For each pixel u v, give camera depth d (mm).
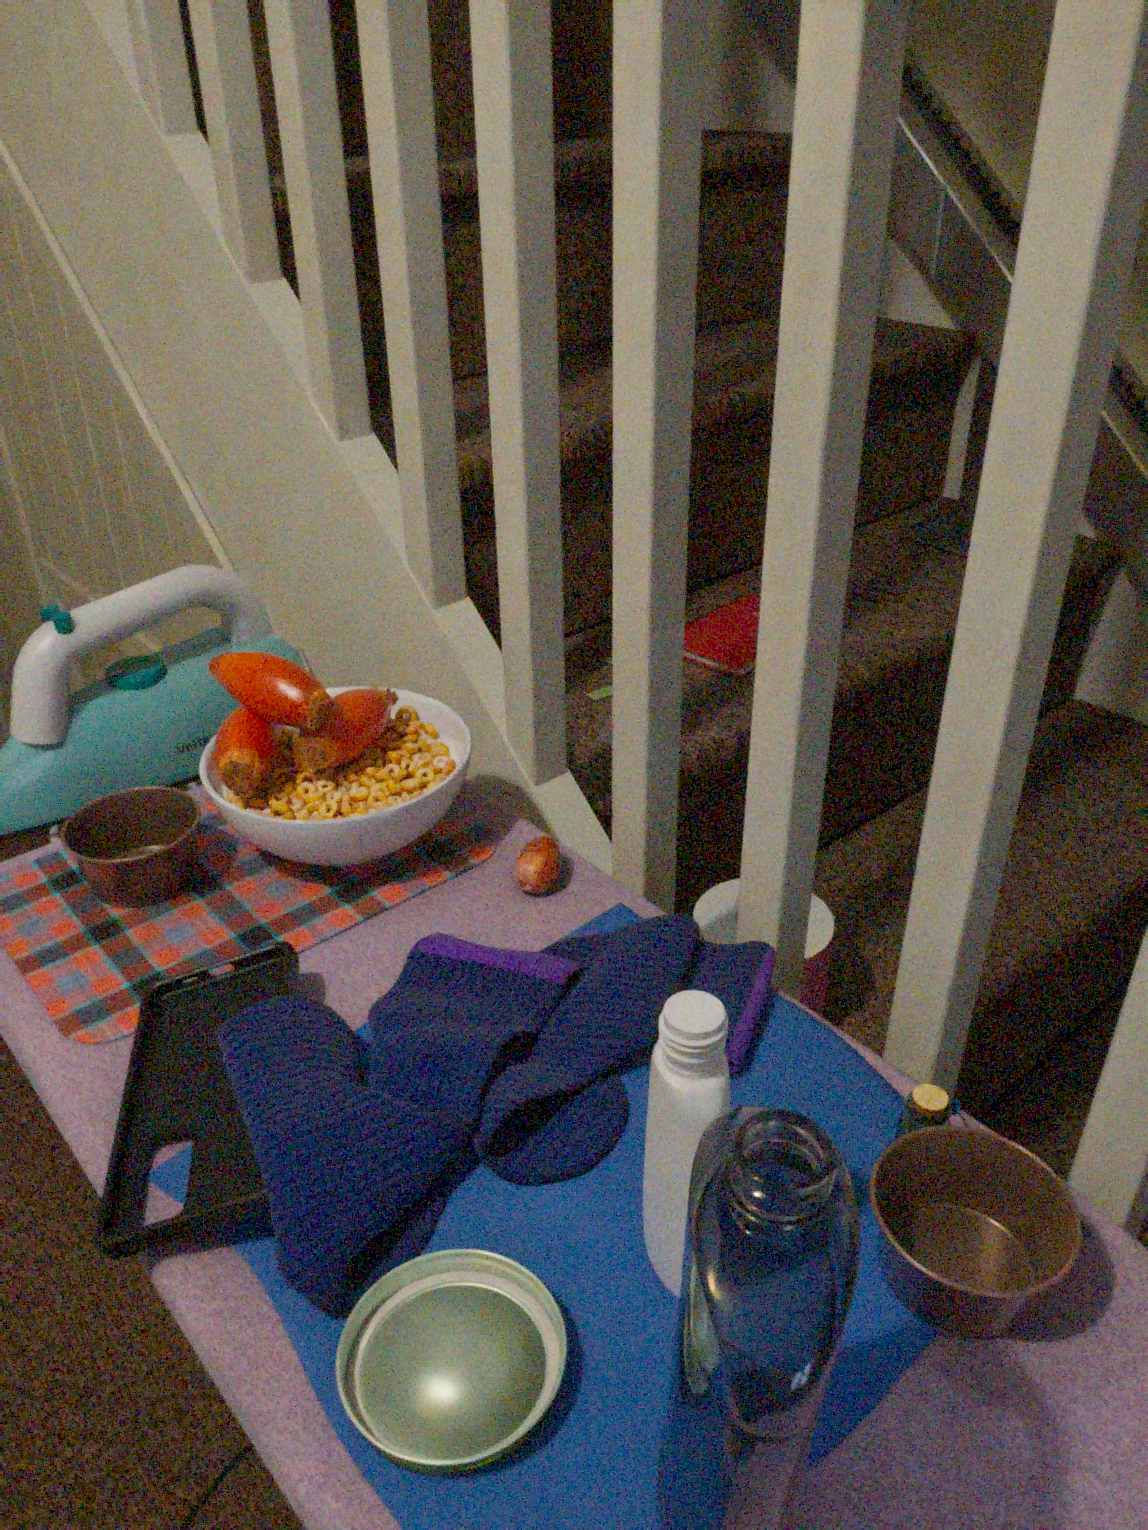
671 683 708
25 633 1892
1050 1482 403
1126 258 426
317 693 675
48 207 1153
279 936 663
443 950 631
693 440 1156
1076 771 1290
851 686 1063
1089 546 1322
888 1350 446
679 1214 438
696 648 1087
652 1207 460
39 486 1505
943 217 1196
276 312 899
